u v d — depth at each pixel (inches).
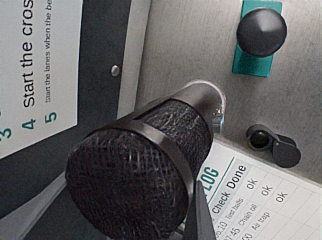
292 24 5.87
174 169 2.25
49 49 3.79
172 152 2.30
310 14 5.55
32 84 3.69
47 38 3.65
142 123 2.51
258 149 6.98
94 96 5.88
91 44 5.00
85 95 5.48
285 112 6.85
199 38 7.20
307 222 7.46
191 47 7.42
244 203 8.36
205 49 7.24
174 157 2.27
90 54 5.10
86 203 2.52
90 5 4.46
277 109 6.93
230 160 7.97
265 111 7.12
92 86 5.64
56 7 3.55
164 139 2.37
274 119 7.08
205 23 6.94
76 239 7.56
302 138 6.88
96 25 4.91
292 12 5.75
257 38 4.17
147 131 2.35
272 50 4.20
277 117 7.02
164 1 7.22
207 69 7.46
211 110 4.94
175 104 3.77
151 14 7.58
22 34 3.12
